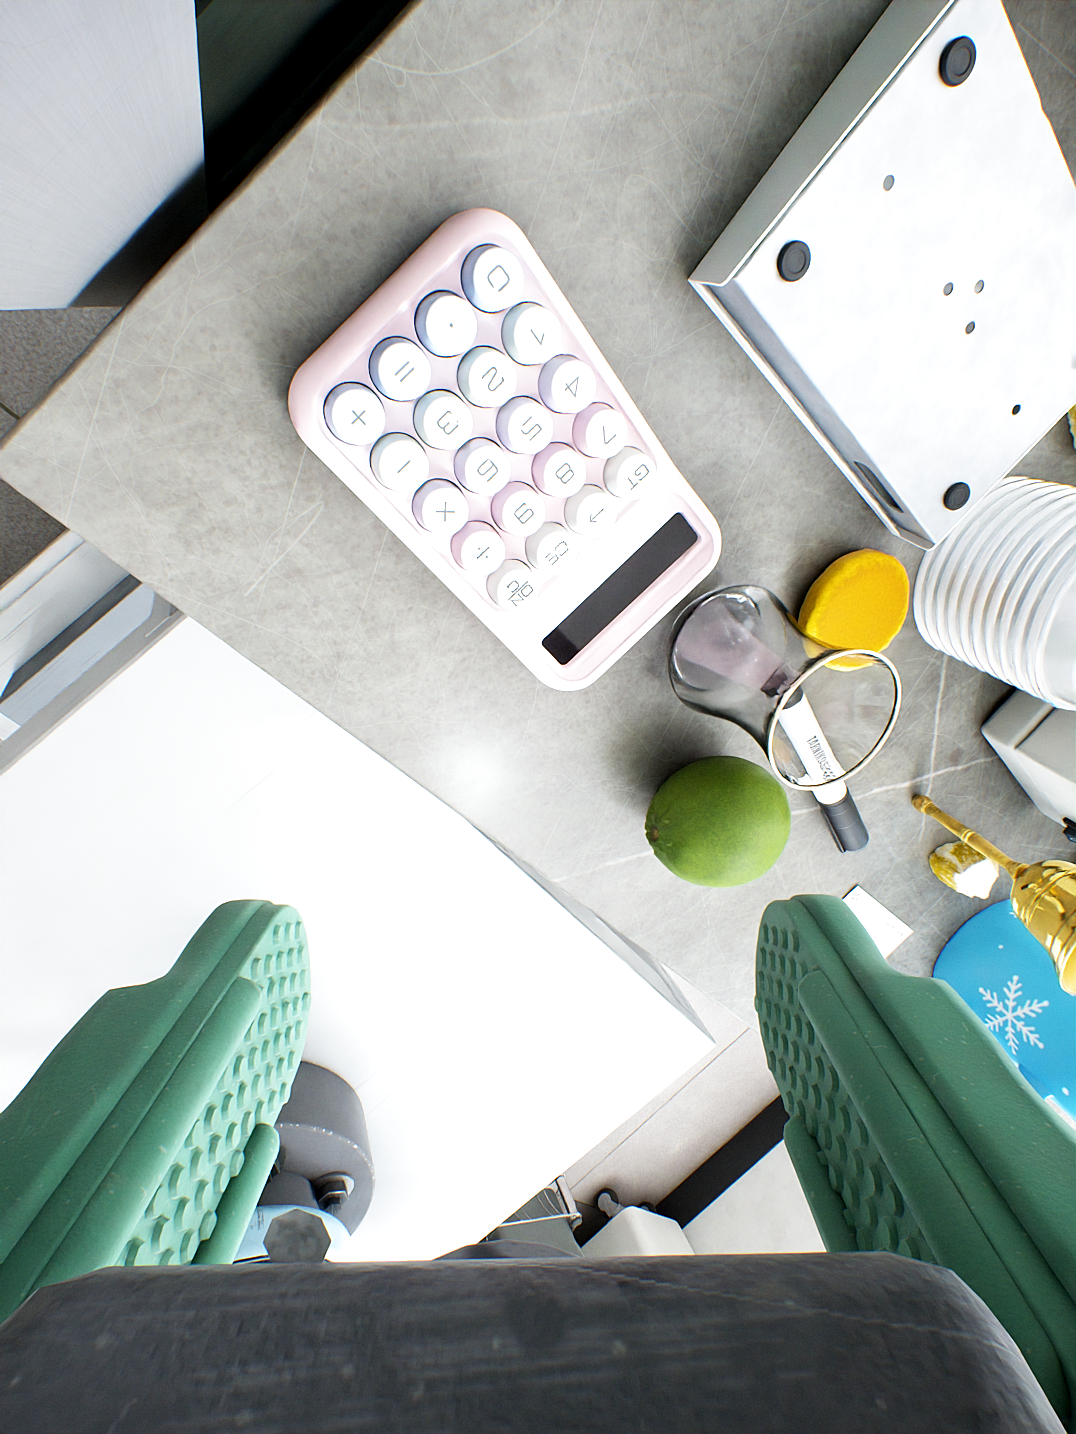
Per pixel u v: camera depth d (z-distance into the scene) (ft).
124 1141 0.227
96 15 0.274
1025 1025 1.663
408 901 1.391
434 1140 1.732
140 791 1.118
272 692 1.122
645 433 0.927
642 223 0.868
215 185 1.375
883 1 0.854
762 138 0.873
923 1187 0.217
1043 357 1.008
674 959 1.497
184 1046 0.267
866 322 0.909
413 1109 1.657
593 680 1.032
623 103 0.808
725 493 1.066
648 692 1.176
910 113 0.802
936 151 0.830
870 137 0.803
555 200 0.826
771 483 1.086
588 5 0.759
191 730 1.104
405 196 0.776
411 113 0.747
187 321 0.758
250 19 0.743
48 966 1.191
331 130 0.731
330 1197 1.413
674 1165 7.820
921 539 1.148
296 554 0.896
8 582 2.983
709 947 1.520
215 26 0.733
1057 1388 0.167
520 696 1.095
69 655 2.840
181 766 1.123
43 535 3.341
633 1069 1.888
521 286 0.781
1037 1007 1.652
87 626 2.847
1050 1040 1.615
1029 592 1.087
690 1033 1.906
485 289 0.770
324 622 0.944
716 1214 7.685
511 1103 1.773
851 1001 0.293
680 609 1.127
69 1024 1.252
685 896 1.424
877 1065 0.260
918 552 1.245
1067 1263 0.188
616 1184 7.576
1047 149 0.865
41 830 1.091
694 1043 1.933
